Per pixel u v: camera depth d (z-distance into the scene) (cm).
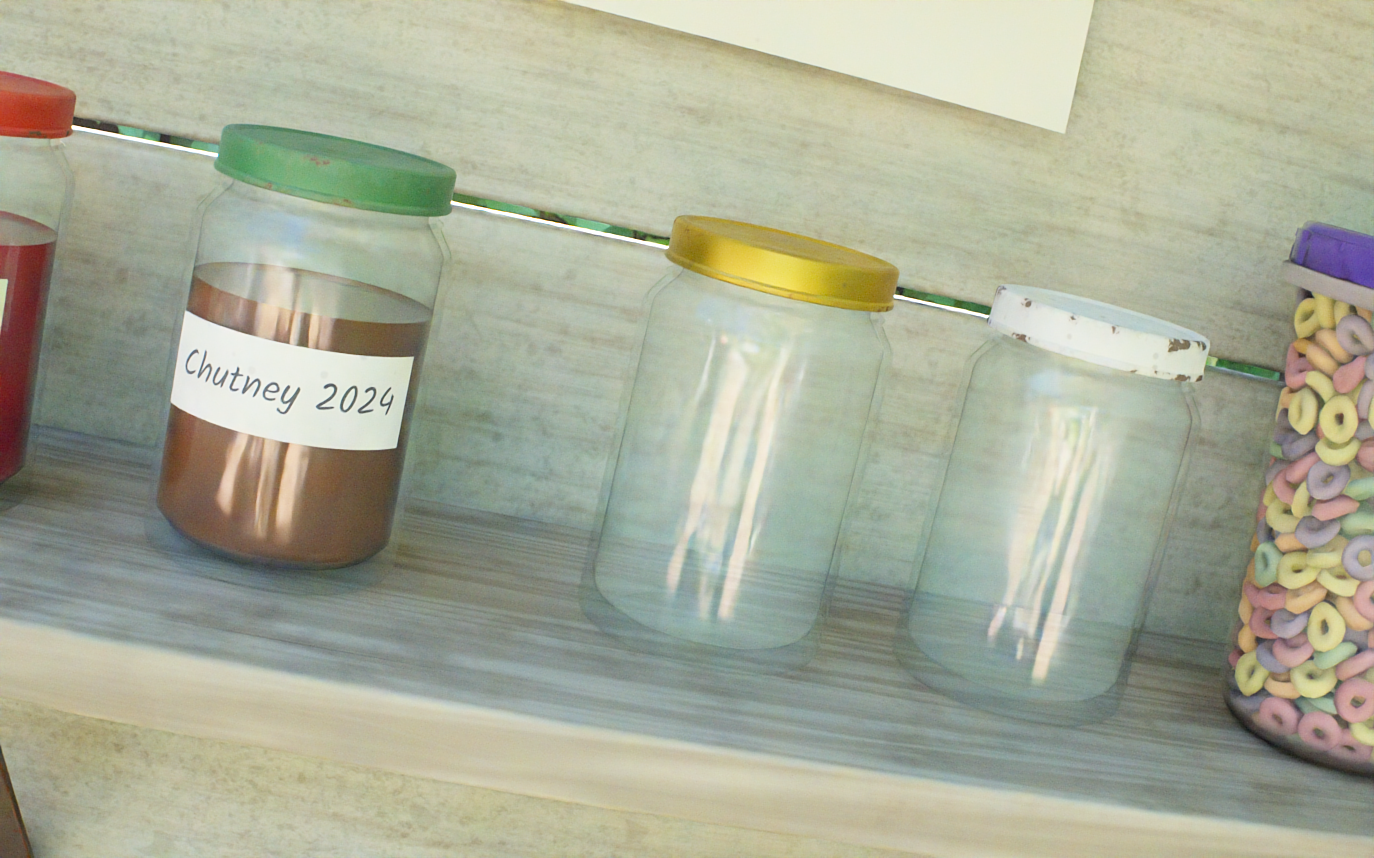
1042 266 61.8
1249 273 62.8
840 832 45.8
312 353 46.5
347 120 57.9
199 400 47.3
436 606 50.5
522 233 59.5
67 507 51.1
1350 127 62.0
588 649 49.9
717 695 48.6
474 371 60.4
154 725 43.0
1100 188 61.4
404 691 43.8
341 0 57.0
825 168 60.1
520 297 60.0
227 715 43.1
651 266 60.3
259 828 63.2
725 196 60.0
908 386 62.3
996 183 60.9
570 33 58.1
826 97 59.6
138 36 56.5
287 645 44.9
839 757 46.0
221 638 44.2
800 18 57.9
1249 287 62.9
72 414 59.1
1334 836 47.8
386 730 43.7
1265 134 61.7
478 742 44.0
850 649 55.2
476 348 60.2
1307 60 61.2
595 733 44.4
